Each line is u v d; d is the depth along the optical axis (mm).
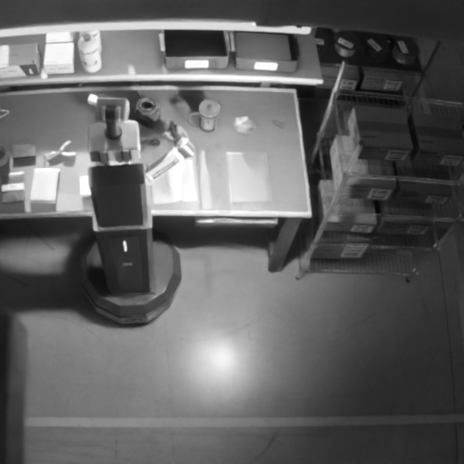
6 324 418
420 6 667
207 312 4166
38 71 2904
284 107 3447
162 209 3355
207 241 4272
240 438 3977
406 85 4454
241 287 4186
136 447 4013
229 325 4137
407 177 2842
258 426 3984
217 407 4030
